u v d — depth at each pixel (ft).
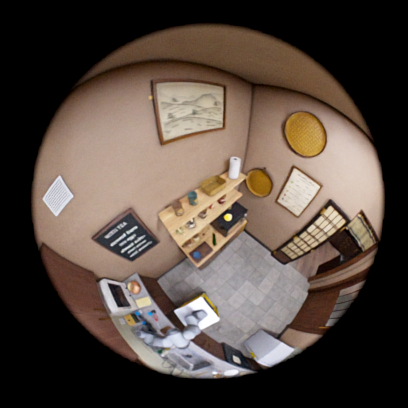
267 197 4.974
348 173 1.285
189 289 5.389
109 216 1.846
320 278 3.268
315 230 3.129
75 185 0.929
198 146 2.714
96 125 0.798
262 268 6.062
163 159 2.244
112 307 1.345
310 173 2.699
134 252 2.915
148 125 1.541
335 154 1.521
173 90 1.311
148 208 2.664
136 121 1.326
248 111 3.068
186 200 3.324
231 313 4.151
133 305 2.296
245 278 5.750
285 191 3.967
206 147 2.923
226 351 1.521
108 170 1.428
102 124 0.880
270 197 4.825
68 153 0.571
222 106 2.286
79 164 0.867
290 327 1.975
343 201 1.755
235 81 1.860
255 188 5.201
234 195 4.847
